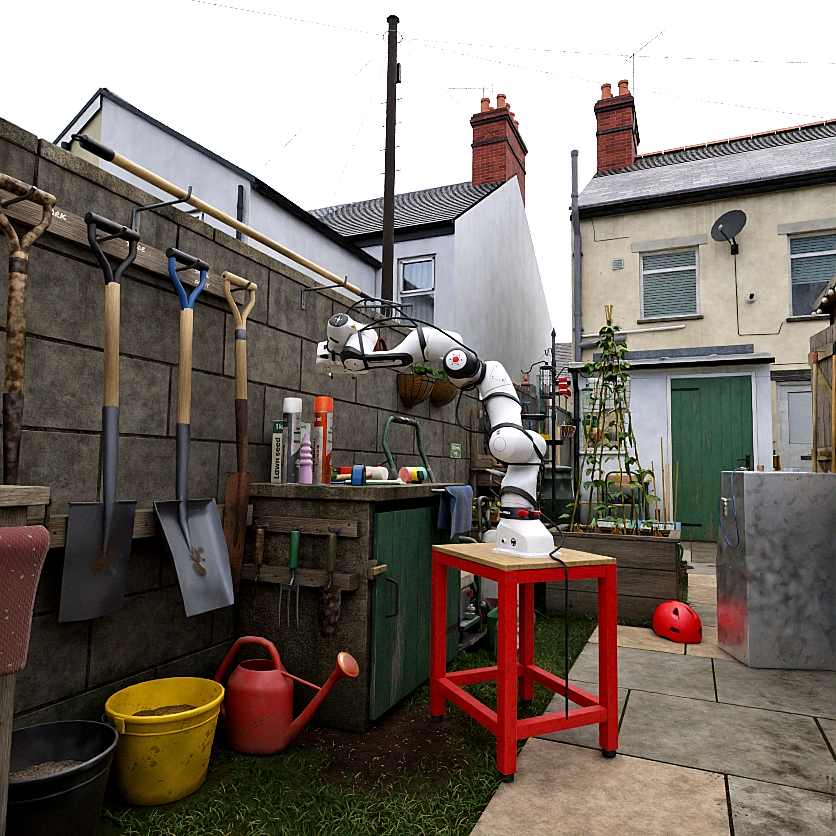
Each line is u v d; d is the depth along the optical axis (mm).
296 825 1391
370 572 1902
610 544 3371
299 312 2485
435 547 2018
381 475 2661
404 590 2101
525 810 1467
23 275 1348
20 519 915
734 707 2138
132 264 1724
